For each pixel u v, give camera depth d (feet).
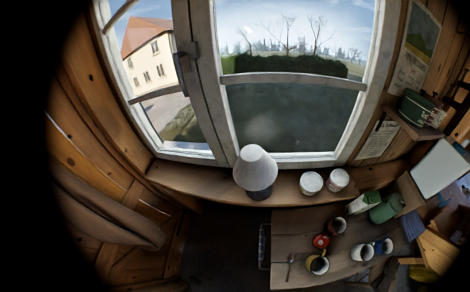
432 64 0.438
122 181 1.107
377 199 1.049
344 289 1.149
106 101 0.688
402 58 0.560
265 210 3.522
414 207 0.766
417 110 0.521
